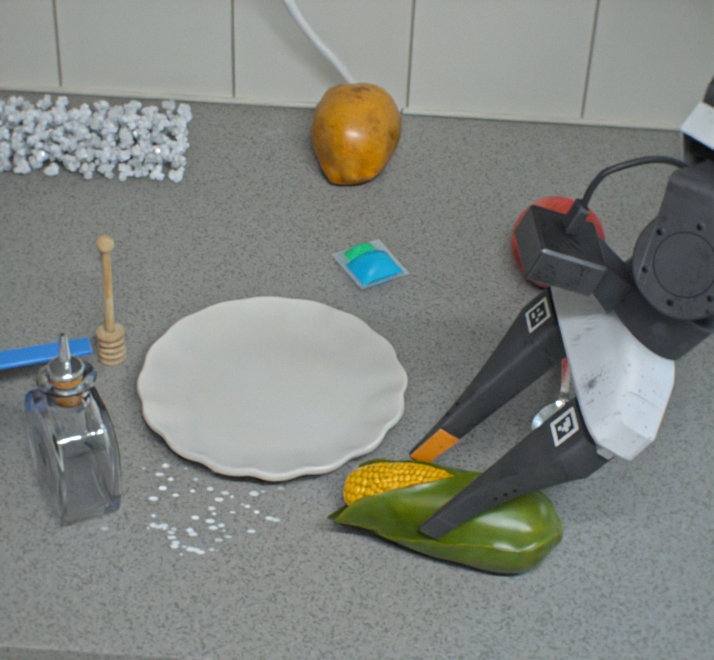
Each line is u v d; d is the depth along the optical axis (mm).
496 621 1116
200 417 1231
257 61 1523
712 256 927
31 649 1092
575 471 1030
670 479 1215
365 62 1517
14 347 1300
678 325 1007
